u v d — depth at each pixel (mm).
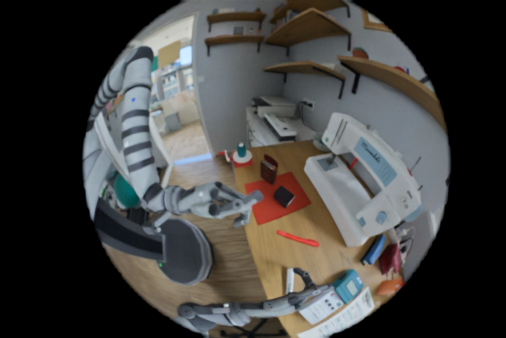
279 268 189
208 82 797
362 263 139
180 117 2305
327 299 73
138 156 98
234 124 1277
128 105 51
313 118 787
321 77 541
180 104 2046
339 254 196
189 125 2454
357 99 367
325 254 206
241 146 398
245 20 328
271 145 563
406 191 74
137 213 571
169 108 1943
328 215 301
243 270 579
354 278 95
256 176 412
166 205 128
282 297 75
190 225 606
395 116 188
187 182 1171
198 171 1321
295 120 907
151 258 193
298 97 892
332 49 315
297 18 152
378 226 130
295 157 504
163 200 132
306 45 474
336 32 168
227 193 167
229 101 1044
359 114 392
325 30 195
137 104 70
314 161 384
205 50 507
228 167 1412
